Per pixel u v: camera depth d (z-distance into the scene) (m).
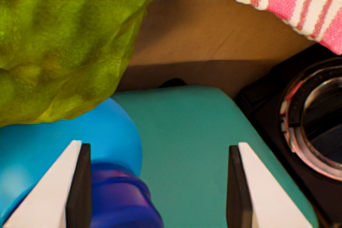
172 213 0.371
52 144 0.263
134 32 0.200
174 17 0.430
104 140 0.274
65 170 0.160
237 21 0.464
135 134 0.291
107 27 0.167
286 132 0.495
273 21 0.484
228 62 0.492
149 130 0.406
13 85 0.172
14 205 0.266
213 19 0.450
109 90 0.204
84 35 0.164
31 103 0.178
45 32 0.160
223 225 0.380
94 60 0.174
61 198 0.147
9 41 0.160
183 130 0.417
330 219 0.461
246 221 0.147
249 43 0.488
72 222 0.147
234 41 0.478
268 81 0.524
